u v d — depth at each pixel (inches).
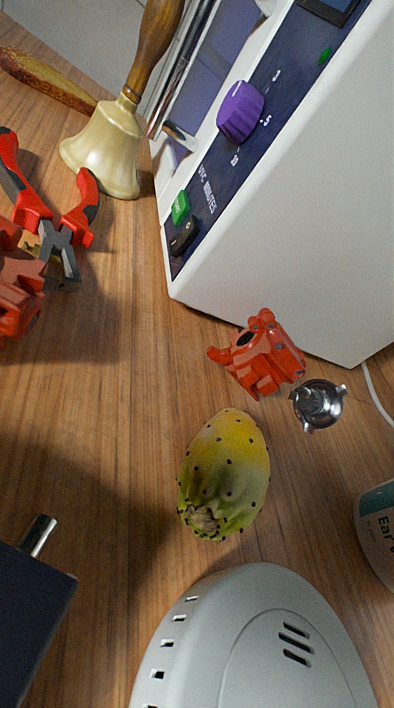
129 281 9.89
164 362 8.78
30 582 3.36
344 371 15.66
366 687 5.17
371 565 8.90
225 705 3.91
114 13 17.26
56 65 16.28
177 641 4.20
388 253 9.42
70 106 14.46
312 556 7.94
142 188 14.12
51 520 4.39
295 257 9.03
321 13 6.32
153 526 6.10
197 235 8.74
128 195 12.57
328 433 11.60
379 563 8.71
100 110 10.92
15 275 5.41
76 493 5.64
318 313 11.14
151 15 9.43
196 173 9.84
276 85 7.18
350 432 12.59
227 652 4.26
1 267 5.33
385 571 8.63
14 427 5.66
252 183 7.25
